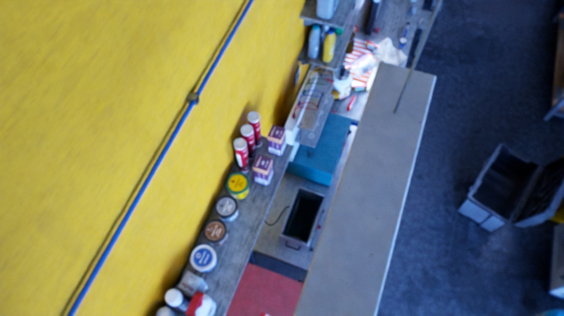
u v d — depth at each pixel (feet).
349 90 10.070
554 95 13.105
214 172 5.911
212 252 5.741
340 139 9.095
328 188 9.225
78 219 3.165
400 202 2.408
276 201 9.092
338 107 10.128
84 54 2.675
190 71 4.198
